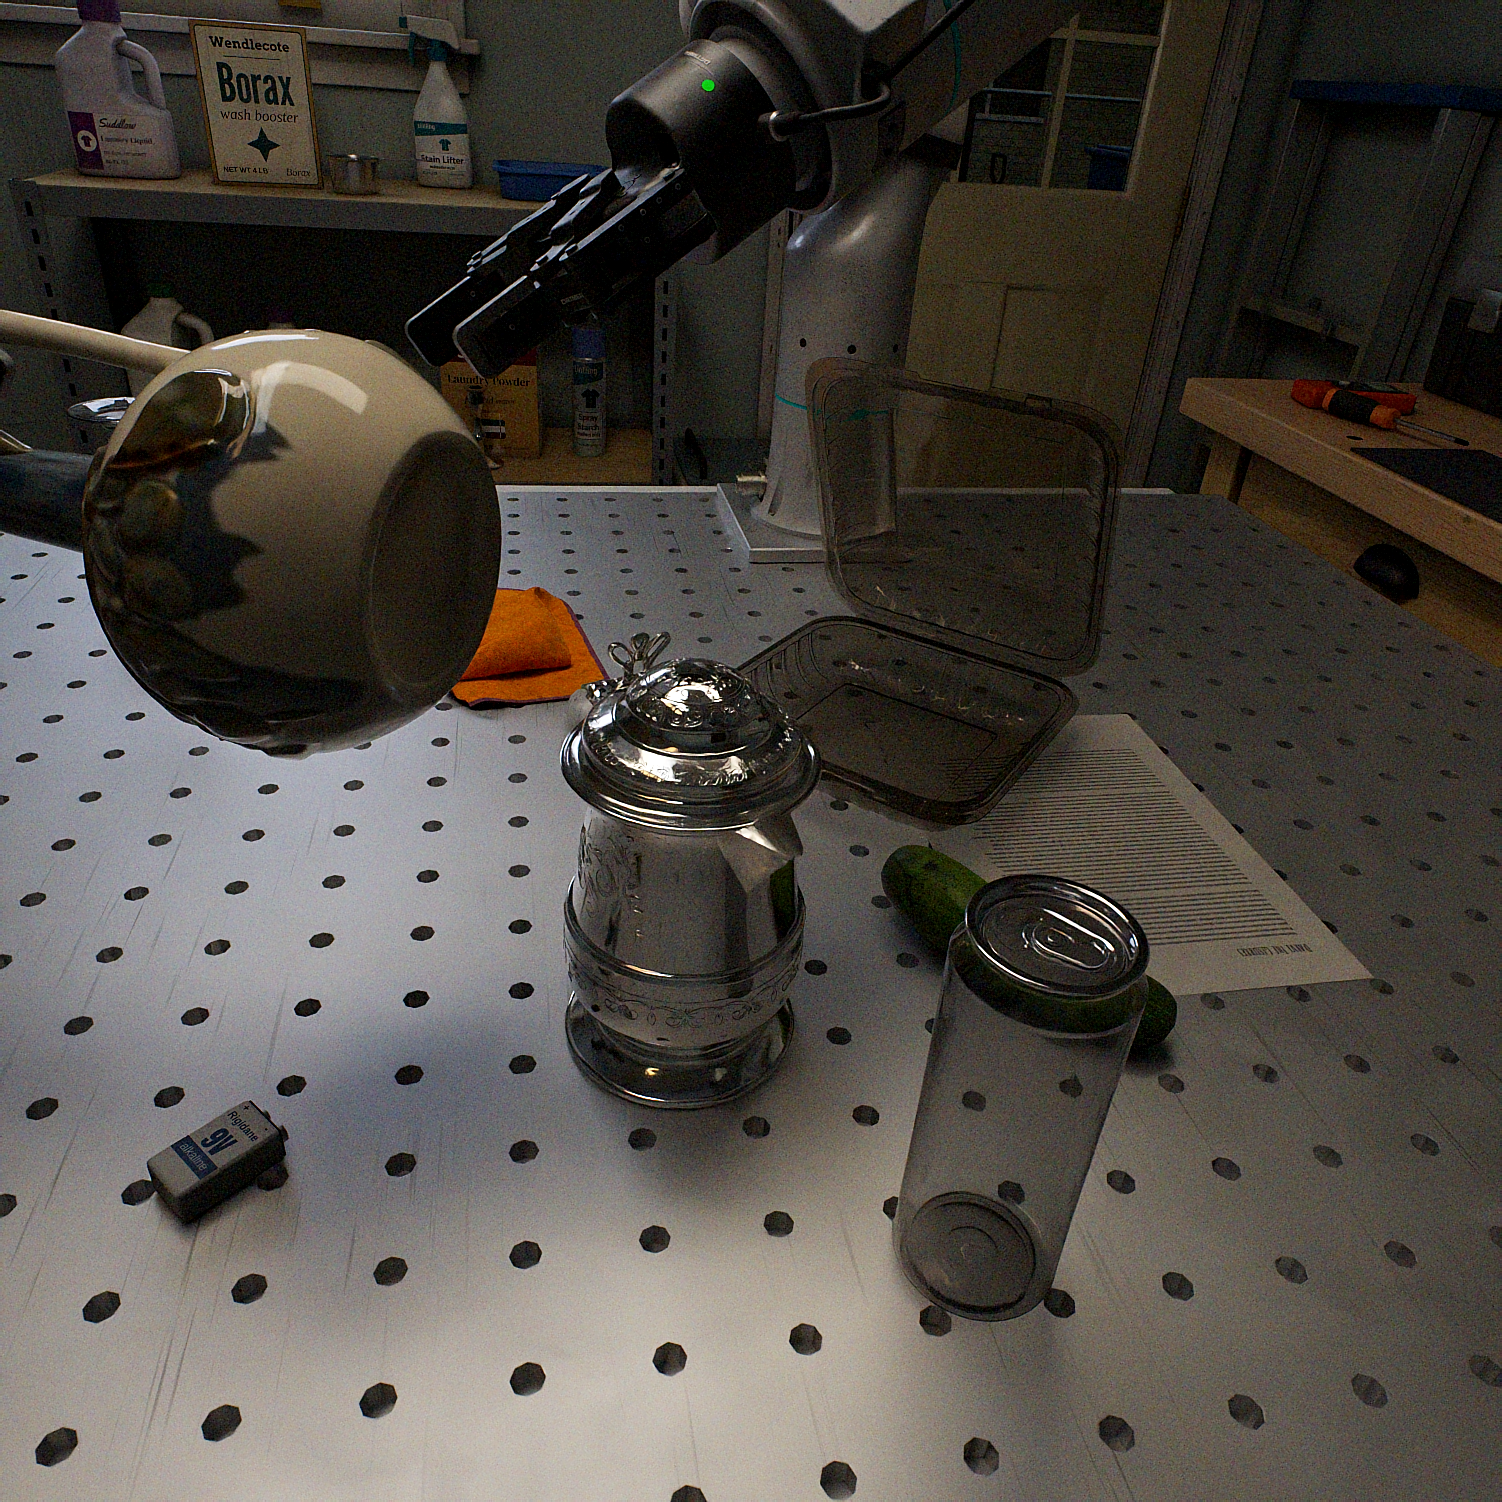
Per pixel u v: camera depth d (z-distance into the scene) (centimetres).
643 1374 40.8
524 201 189.4
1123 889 67.6
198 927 59.5
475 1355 41.0
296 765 73.4
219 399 36.2
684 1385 40.5
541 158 210.0
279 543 36.3
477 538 45.4
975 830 72.0
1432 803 78.6
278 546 36.3
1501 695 94.2
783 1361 41.5
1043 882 39.2
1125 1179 50.0
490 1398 39.7
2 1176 46.0
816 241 100.4
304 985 56.4
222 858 64.6
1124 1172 49.9
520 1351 41.2
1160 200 234.3
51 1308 41.4
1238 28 219.1
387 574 39.6
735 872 46.1
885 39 43.1
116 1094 49.9
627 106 45.5
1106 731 84.4
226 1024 53.8
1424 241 185.7
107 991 55.2
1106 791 77.1
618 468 213.3
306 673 38.4
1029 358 247.1
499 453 214.3
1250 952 63.4
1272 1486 38.9
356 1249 44.3
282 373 37.4
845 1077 53.5
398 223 178.4
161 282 189.7
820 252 100.0
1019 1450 39.4
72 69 171.9
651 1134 50.3
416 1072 52.7
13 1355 39.9
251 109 177.2
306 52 175.6
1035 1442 39.6
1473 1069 56.7
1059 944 36.9
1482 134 178.5
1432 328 192.7
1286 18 220.6
